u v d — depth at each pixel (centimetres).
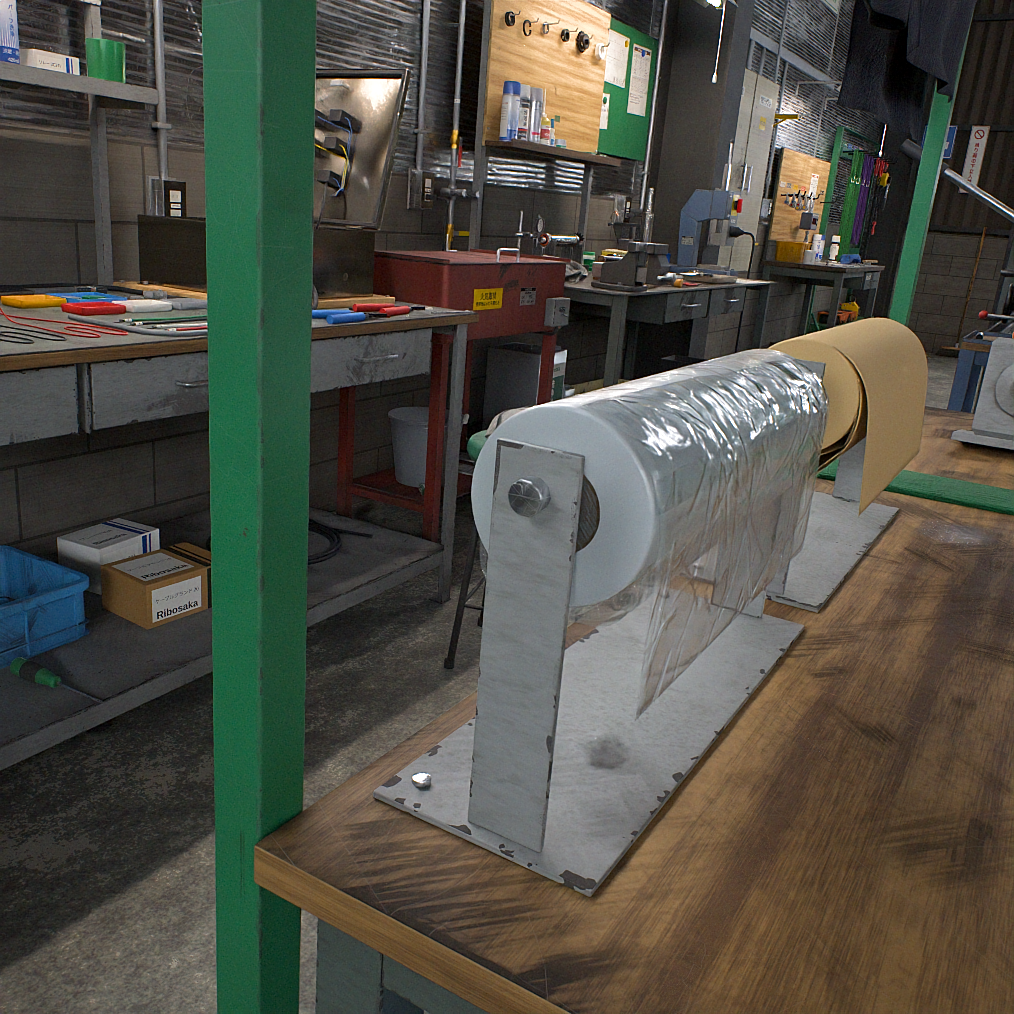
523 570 41.8
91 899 152.6
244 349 38.6
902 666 68.7
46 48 221.4
